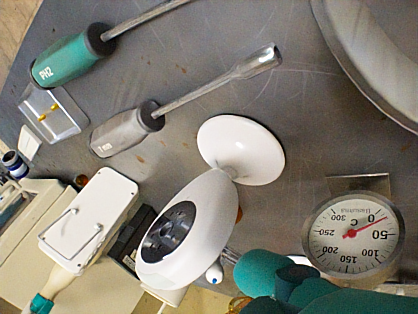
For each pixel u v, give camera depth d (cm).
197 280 60.6
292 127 15.9
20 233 39.6
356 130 13.7
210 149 19.7
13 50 197.8
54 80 19.2
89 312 46.8
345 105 13.0
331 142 15.1
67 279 37.6
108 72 20.5
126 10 15.2
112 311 50.7
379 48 8.4
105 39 15.9
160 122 19.7
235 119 16.9
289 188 20.1
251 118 17.0
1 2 157.0
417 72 8.5
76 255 24.9
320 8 7.3
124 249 33.1
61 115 29.8
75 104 26.4
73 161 40.8
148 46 16.6
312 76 12.8
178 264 11.4
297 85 13.7
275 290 8.5
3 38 192.0
